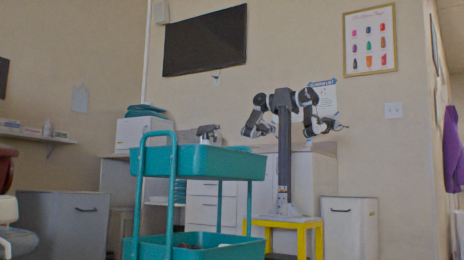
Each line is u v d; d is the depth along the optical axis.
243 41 3.349
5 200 1.029
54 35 3.200
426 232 2.421
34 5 3.067
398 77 2.666
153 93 3.949
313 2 3.120
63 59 3.257
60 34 3.249
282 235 2.388
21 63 2.944
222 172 1.117
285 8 3.255
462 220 2.961
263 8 3.378
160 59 3.975
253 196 2.543
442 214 2.889
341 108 2.850
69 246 1.751
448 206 3.644
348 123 2.803
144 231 3.090
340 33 2.950
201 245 1.456
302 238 1.964
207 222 2.711
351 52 2.869
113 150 3.648
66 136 3.098
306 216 2.244
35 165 2.984
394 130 2.623
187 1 3.900
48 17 3.164
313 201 2.337
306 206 2.335
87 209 1.806
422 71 2.588
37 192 1.779
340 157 2.794
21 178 2.885
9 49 2.873
